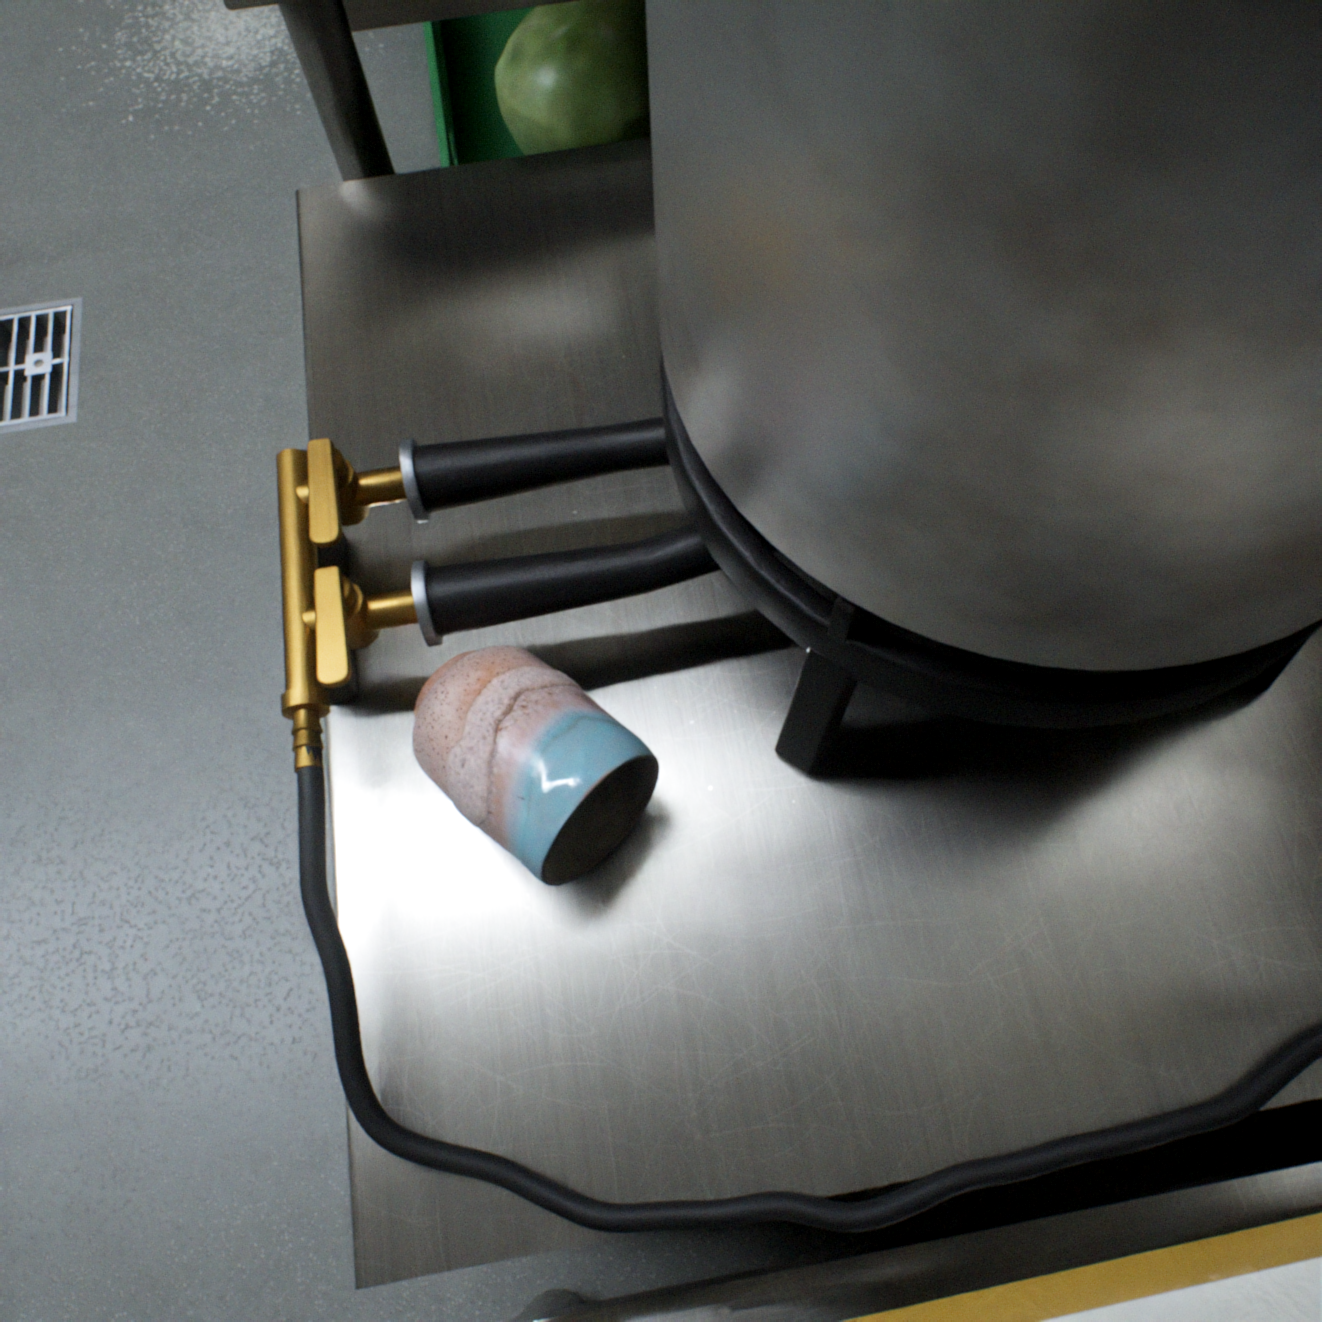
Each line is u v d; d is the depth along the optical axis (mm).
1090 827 537
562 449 539
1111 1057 495
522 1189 468
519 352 660
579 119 1009
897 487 329
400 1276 466
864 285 271
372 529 613
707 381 381
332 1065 783
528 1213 474
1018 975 510
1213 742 553
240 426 1006
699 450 428
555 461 540
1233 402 251
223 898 833
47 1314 725
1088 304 238
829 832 539
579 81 995
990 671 426
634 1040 502
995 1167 468
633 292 677
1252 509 290
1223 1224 573
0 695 904
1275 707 560
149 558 953
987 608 365
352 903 529
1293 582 336
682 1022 505
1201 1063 493
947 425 294
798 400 330
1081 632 365
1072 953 513
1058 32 191
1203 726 557
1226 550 311
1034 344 254
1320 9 170
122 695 901
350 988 469
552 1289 696
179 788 868
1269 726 556
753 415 360
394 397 649
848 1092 491
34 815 862
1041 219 225
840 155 246
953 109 216
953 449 300
